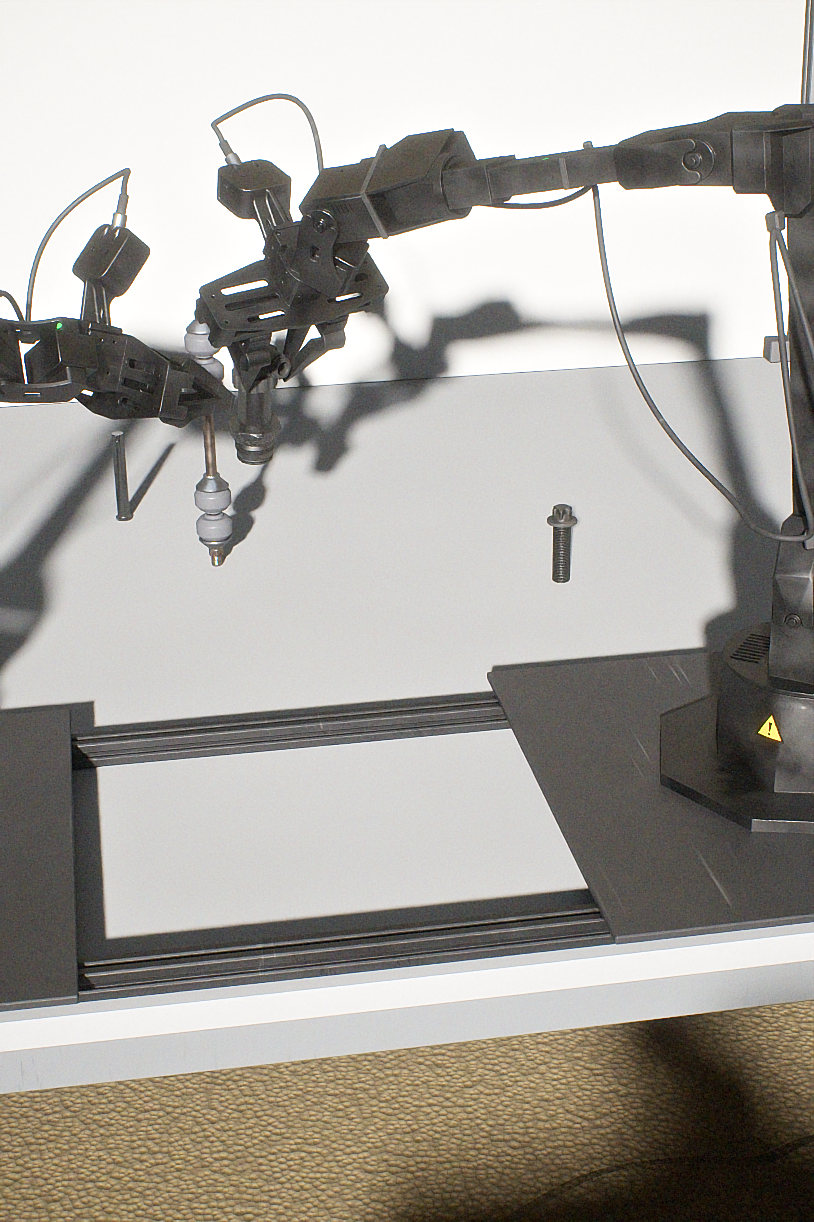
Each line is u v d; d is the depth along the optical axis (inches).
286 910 49.30
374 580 69.05
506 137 87.61
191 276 87.70
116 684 61.60
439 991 46.66
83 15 82.49
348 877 50.71
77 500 77.11
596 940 47.42
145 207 86.14
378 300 59.82
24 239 85.79
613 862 49.16
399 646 63.88
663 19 86.69
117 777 55.93
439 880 50.50
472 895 49.80
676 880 48.32
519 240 89.59
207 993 46.01
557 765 53.96
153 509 76.02
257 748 57.09
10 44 82.45
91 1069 46.35
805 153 46.81
